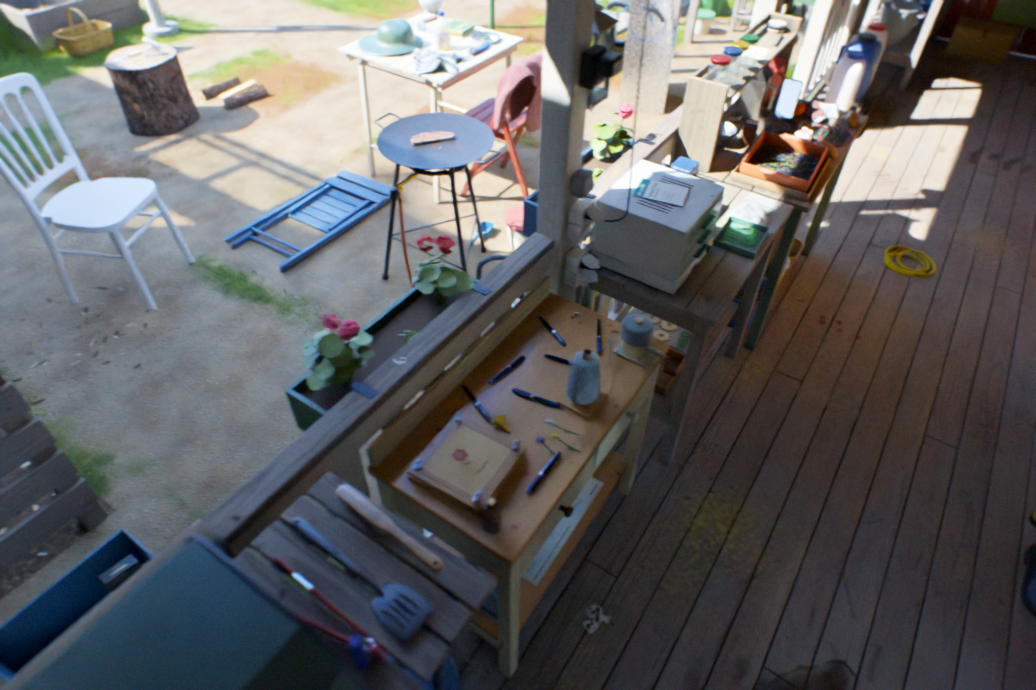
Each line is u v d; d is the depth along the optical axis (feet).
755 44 9.033
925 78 16.872
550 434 5.419
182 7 19.493
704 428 8.499
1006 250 11.484
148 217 11.654
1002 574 7.130
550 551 6.583
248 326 9.694
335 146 13.647
